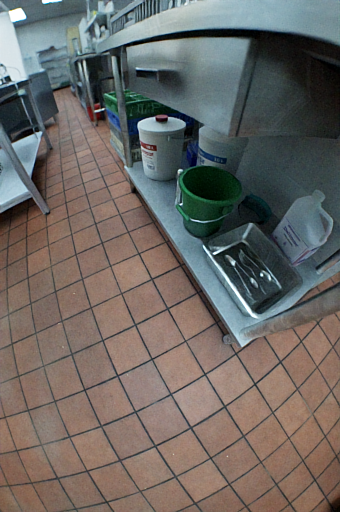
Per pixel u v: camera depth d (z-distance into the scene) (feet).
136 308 2.495
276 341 2.318
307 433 1.578
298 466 1.321
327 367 2.071
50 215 3.337
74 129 5.983
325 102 0.761
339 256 1.783
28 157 3.385
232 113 0.652
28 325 2.194
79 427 1.593
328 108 0.820
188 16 0.387
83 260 2.834
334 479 1.068
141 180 2.952
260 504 1.062
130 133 2.955
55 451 1.349
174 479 1.336
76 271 2.723
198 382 2.030
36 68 11.803
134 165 3.208
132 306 2.506
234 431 1.690
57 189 3.791
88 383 1.915
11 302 2.334
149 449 1.546
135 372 2.054
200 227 2.180
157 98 1.091
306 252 1.828
